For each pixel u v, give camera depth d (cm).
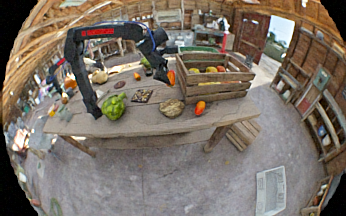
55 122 38.3
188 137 95.6
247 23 249.4
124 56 351.4
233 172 85.7
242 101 50.1
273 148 95.3
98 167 84.9
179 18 315.1
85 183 64.9
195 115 44.3
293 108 144.4
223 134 69.3
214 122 41.5
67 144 95.3
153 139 94.2
